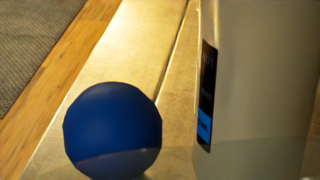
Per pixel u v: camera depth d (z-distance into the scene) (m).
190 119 0.396
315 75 0.289
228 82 0.284
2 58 2.268
